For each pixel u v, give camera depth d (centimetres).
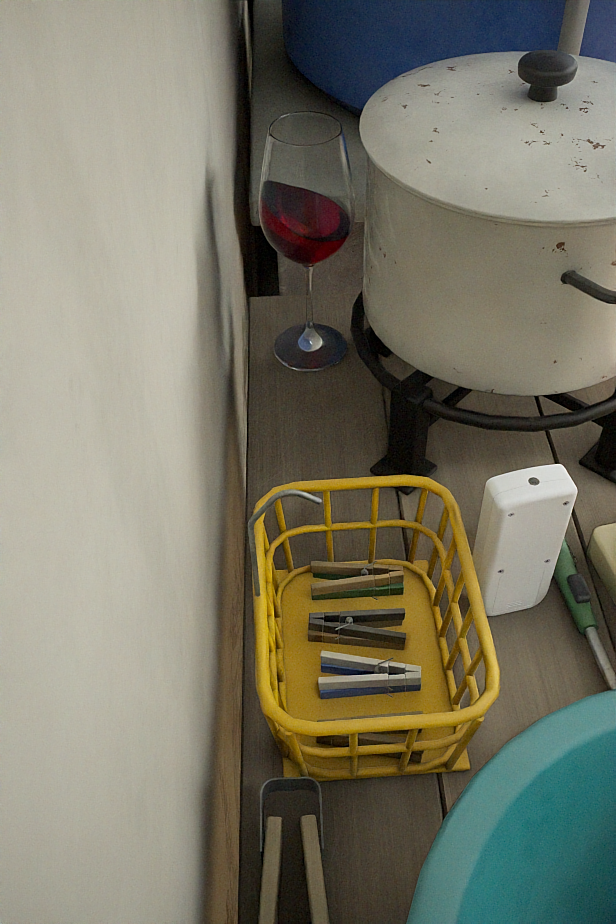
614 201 57.4
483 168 59.4
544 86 61.9
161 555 43.1
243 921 53.7
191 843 49.8
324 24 115.1
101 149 33.0
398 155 62.1
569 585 67.5
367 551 72.8
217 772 64.9
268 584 64.4
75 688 26.3
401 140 63.0
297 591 69.7
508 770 44.3
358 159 114.1
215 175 84.3
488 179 58.8
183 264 56.5
